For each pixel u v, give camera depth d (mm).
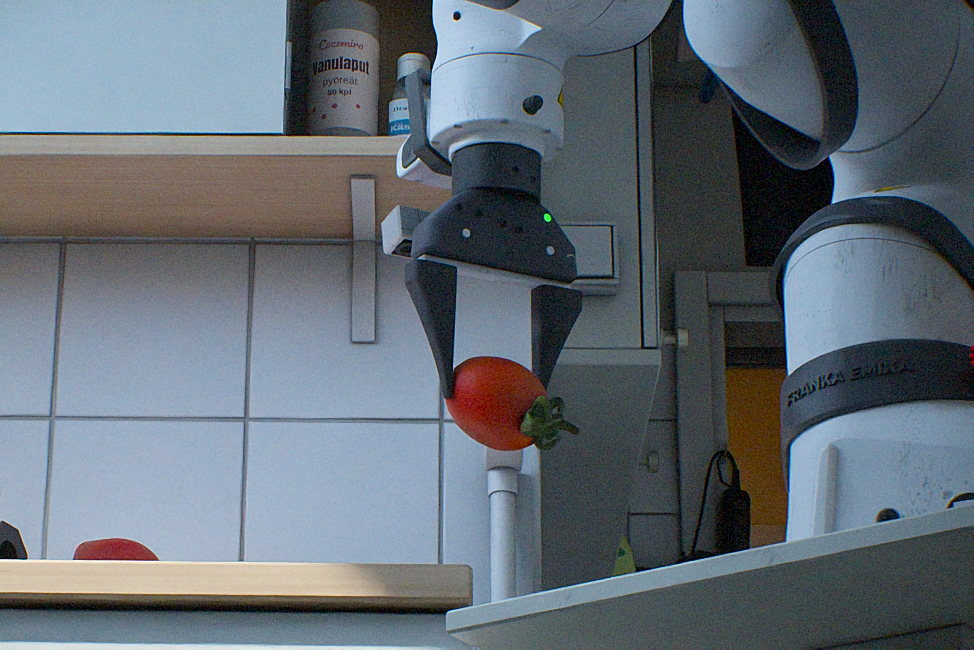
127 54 2037
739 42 1367
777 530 5174
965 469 1275
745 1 1359
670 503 4049
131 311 2113
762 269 4192
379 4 2200
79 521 2050
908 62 1388
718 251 4205
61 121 2018
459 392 1669
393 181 2035
